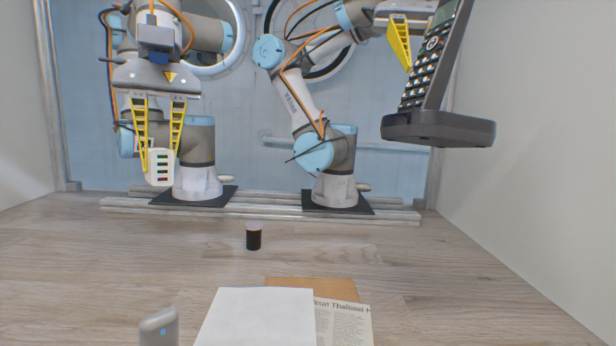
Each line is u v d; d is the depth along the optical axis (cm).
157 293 44.1
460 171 76.3
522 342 38.9
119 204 72.0
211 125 74.3
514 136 58.1
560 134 48.1
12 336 35.0
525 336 40.0
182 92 44.5
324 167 62.1
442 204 84.6
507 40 61.5
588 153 43.3
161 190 84.1
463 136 31.0
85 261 51.2
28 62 74.4
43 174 80.6
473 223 69.7
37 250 53.7
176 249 57.0
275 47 62.9
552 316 44.4
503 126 61.4
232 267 52.1
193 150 72.7
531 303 47.2
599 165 41.7
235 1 141.1
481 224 66.8
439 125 29.7
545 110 51.2
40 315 38.5
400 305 44.8
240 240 62.2
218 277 49.0
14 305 40.0
